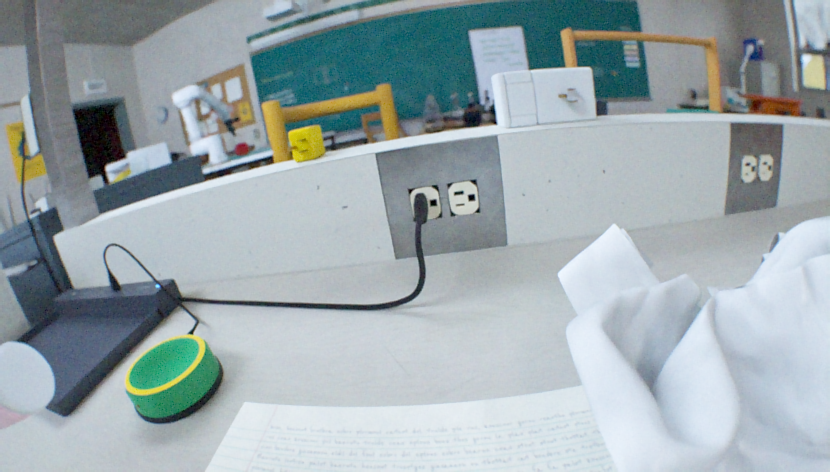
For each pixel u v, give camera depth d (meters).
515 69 3.425
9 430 0.159
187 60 3.731
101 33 2.806
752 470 0.078
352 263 0.387
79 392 0.208
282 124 1.425
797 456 0.064
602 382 0.105
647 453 0.073
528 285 0.284
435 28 3.368
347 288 0.342
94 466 0.146
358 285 0.344
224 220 0.385
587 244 0.329
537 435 0.150
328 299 0.327
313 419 0.188
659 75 3.168
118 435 0.176
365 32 3.460
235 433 0.181
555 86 0.324
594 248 0.202
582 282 0.200
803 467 0.060
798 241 0.091
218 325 0.312
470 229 0.356
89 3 2.068
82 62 2.840
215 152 2.322
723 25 2.676
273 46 3.596
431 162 0.335
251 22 3.501
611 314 0.138
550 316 0.238
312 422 0.186
